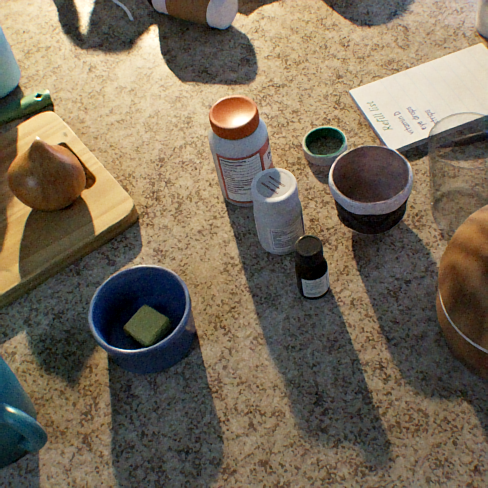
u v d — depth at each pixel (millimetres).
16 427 579
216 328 699
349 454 613
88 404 671
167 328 691
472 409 621
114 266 757
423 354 655
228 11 929
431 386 637
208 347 688
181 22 972
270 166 755
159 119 872
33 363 703
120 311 717
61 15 1016
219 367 675
